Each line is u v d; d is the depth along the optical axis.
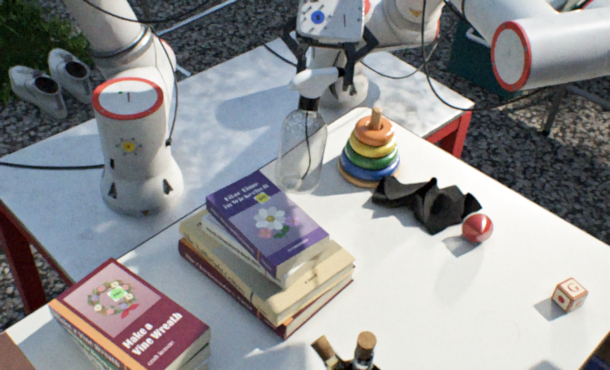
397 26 1.475
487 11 0.880
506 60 0.839
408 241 1.191
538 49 0.798
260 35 2.987
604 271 1.167
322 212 1.229
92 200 1.338
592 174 2.457
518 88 0.825
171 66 1.301
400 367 1.018
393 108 1.588
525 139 2.578
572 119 2.675
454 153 1.690
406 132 1.398
